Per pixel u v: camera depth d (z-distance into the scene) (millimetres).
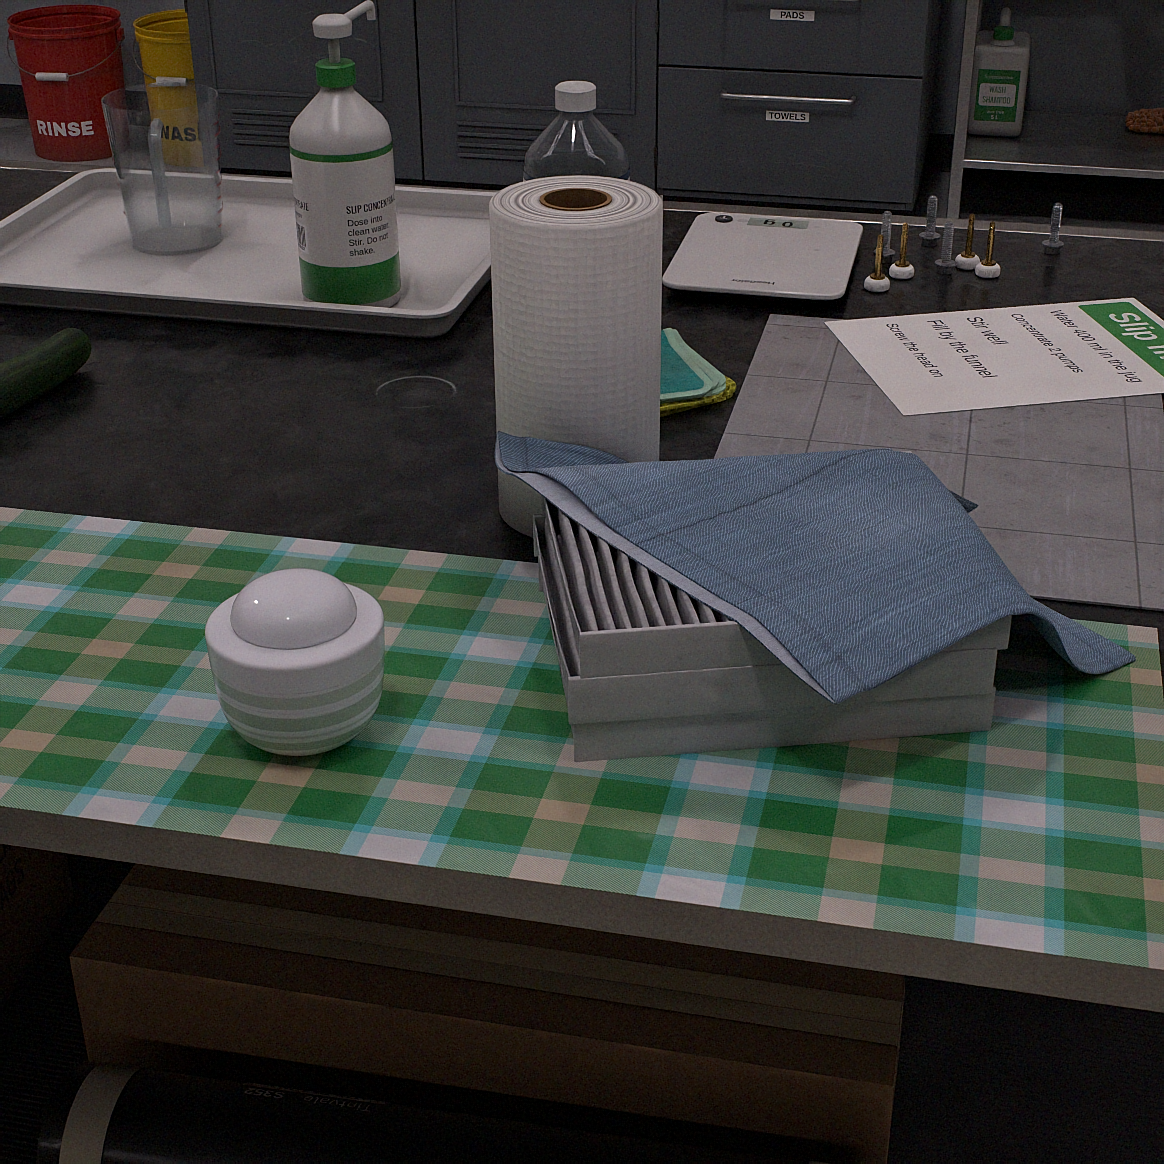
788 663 971
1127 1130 1445
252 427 1434
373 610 1023
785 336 1589
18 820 1000
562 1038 1355
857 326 1607
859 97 4155
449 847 957
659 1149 1291
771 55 4155
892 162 4209
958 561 1041
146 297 1625
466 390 1496
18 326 1631
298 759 1029
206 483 1346
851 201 4285
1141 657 1119
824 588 1018
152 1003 1438
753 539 1072
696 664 1000
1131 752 1029
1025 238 1825
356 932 1455
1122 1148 1429
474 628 1156
